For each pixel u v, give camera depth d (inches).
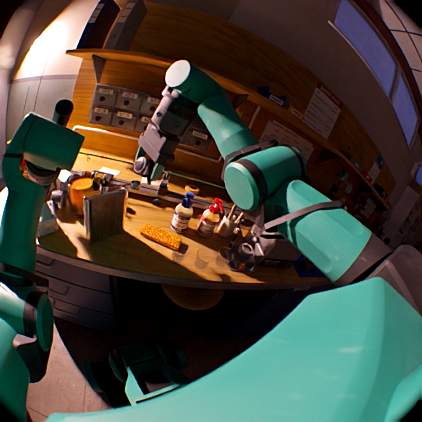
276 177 9.12
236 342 42.94
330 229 6.94
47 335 4.20
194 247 20.25
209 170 38.35
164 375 12.97
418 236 82.42
